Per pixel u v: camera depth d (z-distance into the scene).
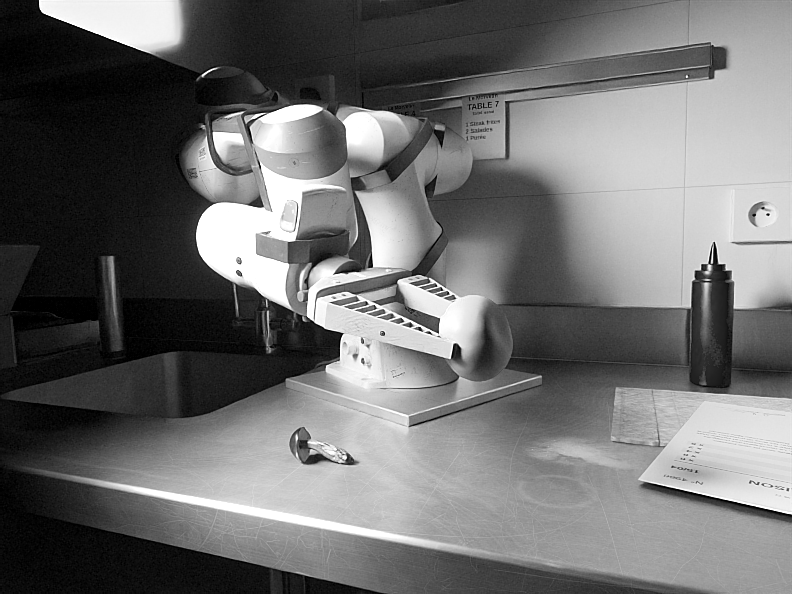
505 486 0.517
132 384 1.149
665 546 0.410
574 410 0.739
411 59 1.110
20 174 1.553
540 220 1.049
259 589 0.551
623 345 0.998
